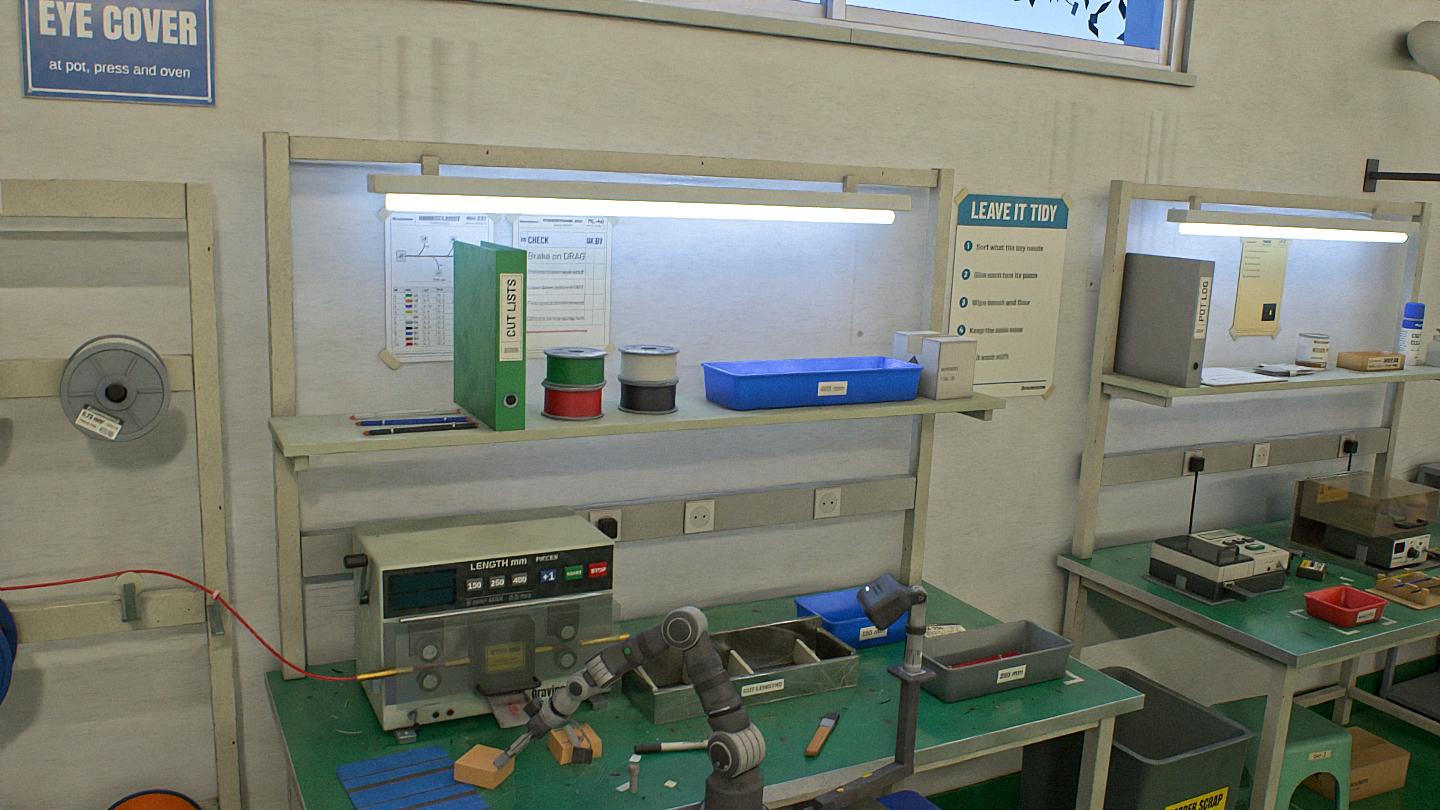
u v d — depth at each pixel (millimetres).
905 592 1805
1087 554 3080
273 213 1962
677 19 2313
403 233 2157
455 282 2176
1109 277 2931
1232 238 3240
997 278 2856
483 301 2013
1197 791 2427
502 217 2244
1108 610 3299
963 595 3017
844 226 2618
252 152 2008
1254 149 3213
